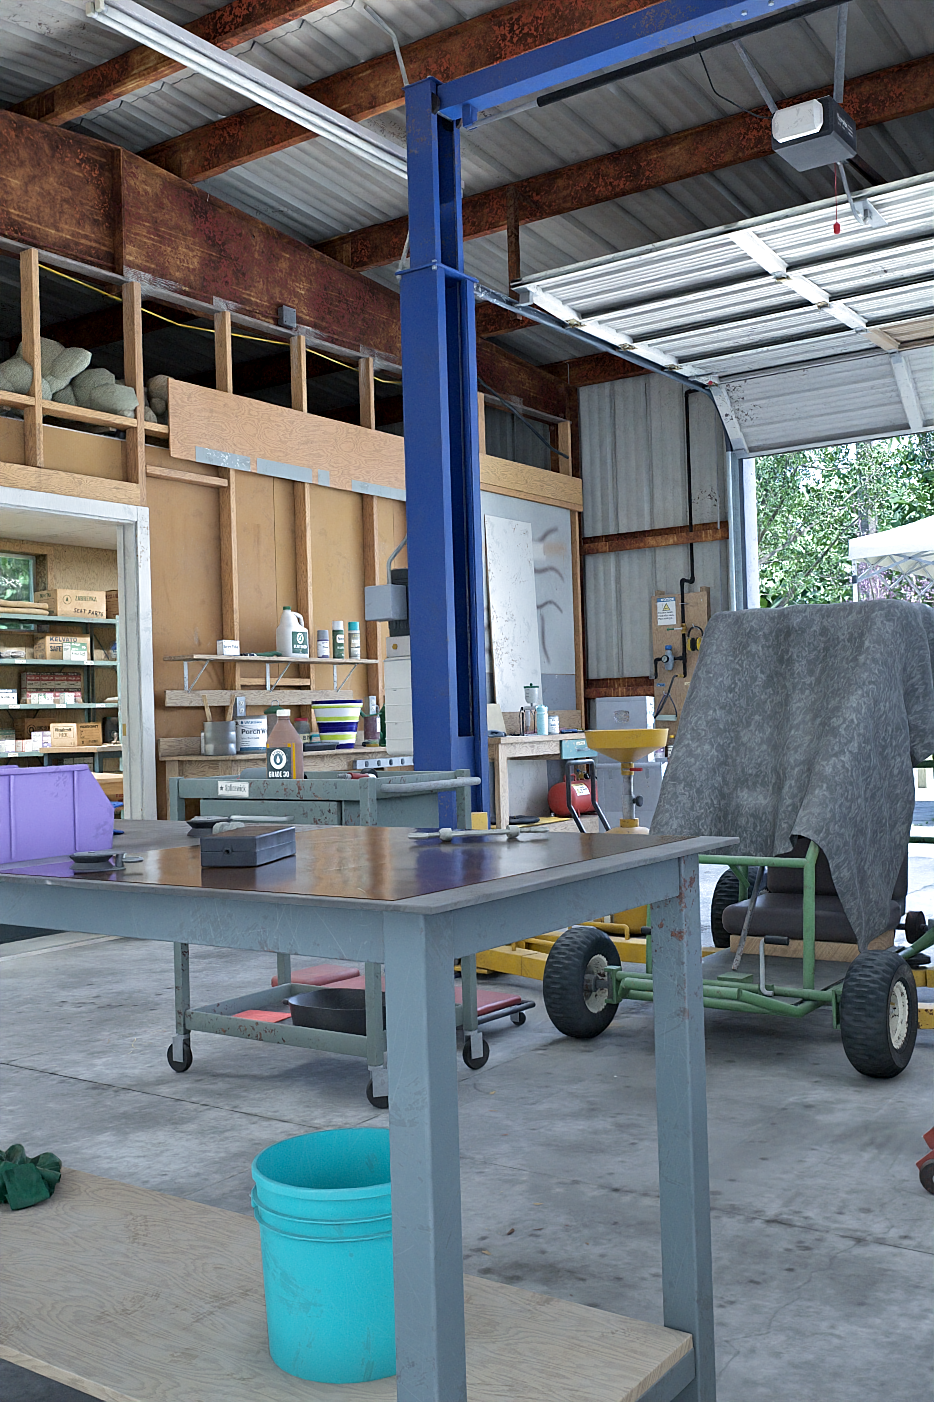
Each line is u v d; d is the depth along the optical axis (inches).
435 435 208.72
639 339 310.78
